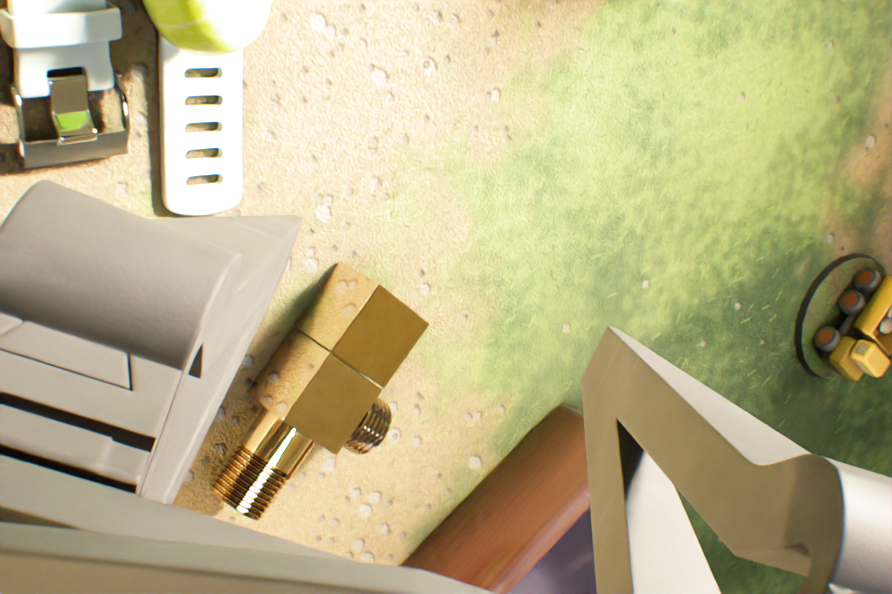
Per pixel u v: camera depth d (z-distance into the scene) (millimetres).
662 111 492
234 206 402
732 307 547
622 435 183
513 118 453
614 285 504
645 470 180
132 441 105
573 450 483
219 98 387
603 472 183
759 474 144
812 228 561
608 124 478
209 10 340
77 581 78
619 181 490
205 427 164
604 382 193
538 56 451
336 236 426
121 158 377
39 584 78
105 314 114
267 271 163
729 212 529
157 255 117
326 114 410
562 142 468
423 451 474
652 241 509
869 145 565
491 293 470
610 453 183
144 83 375
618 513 175
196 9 339
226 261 120
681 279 525
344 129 416
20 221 115
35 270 114
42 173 366
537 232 474
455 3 426
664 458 167
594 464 187
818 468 134
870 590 128
